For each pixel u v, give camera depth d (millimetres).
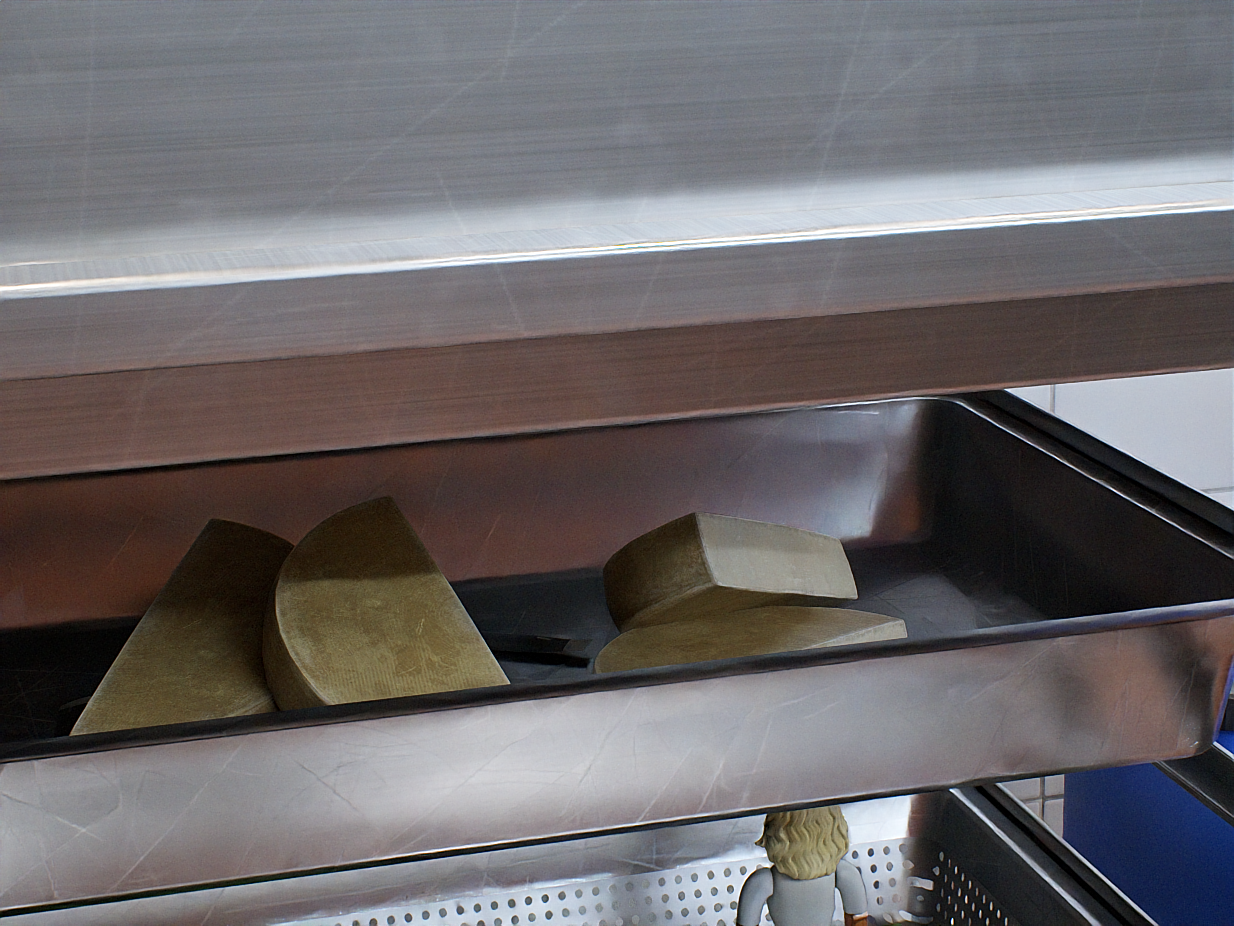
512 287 497
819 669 775
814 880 976
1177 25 549
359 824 755
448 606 827
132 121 492
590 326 503
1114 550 931
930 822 1138
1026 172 548
